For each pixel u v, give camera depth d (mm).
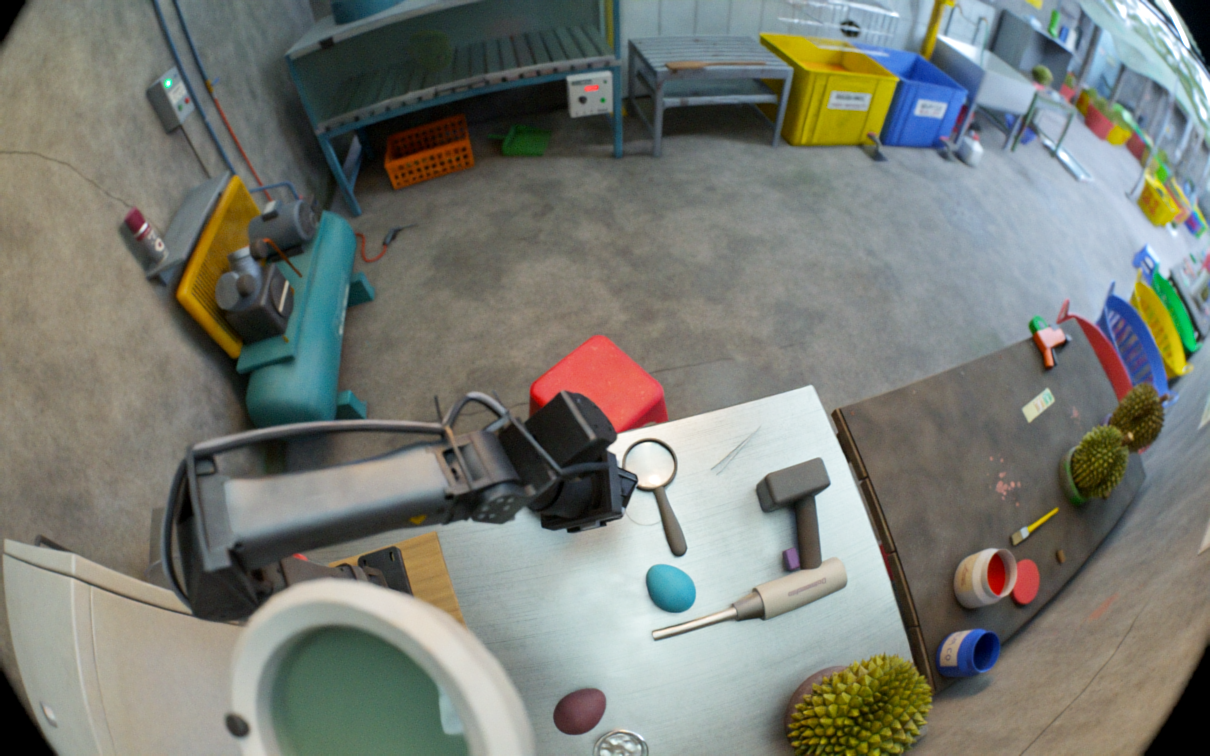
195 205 1073
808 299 1947
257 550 234
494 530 653
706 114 2827
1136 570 343
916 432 820
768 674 518
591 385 1250
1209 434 346
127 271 830
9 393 340
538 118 2852
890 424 835
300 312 1385
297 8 1866
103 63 540
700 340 1851
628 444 721
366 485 304
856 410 858
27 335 419
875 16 2474
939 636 591
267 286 1243
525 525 657
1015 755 217
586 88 2083
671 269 2059
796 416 731
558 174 2477
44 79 292
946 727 415
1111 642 248
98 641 183
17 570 152
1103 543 612
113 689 167
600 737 473
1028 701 312
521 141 2694
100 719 117
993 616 584
